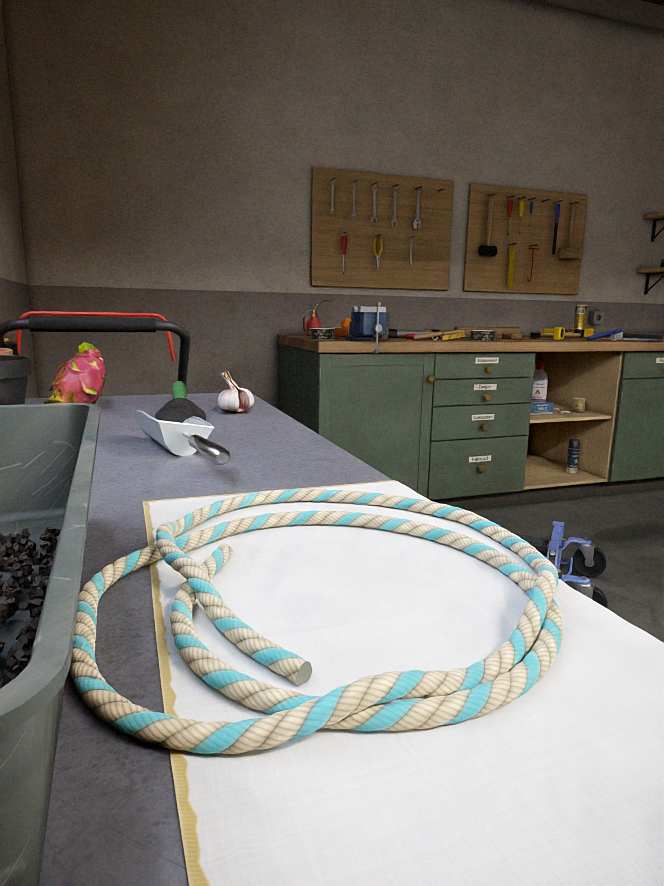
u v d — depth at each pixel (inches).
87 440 13.54
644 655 11.72
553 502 130.45
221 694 10.30
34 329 46.79
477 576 15.13
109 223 112.62
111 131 109.60
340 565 15.63
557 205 141.90
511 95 134.81
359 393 107.30
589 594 78.45
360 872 7.07
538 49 134.72
